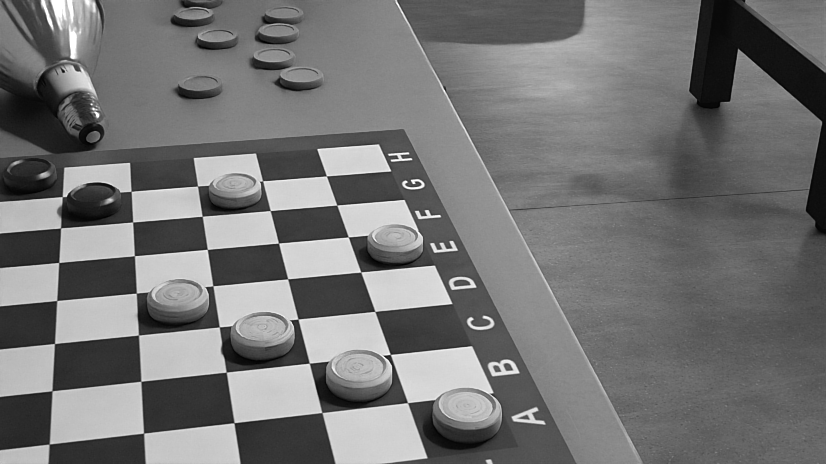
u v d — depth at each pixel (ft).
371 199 2.317
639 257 8.197
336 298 2.012
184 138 2.648
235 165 2.432
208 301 1.971
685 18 12.381
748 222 8.652
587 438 1.784
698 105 10.448
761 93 10.710
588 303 7.687
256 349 1.843
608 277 7.965
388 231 2.147
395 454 1.671
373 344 1.899
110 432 1.700
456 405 1.718
